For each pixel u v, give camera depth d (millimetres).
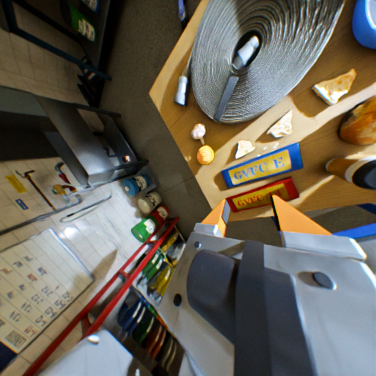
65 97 1439
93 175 984
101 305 1039
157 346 1012
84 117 1555
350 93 189
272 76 201
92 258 1113
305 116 229
